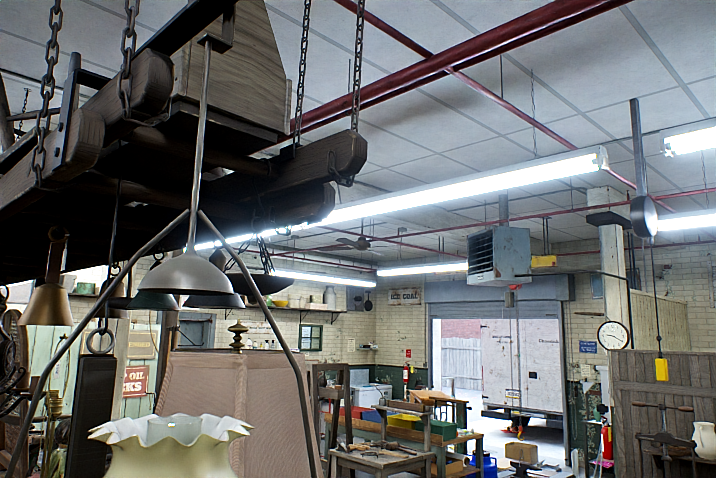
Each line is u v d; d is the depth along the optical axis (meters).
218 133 0.800
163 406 0.714
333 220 4.077
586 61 2.880
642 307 5.609
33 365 4.722
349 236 8.311
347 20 2.562
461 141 4.116
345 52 2.855
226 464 0.427
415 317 10.164
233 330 0.811
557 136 3.097
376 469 4.362
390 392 10.072
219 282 0.442
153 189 0.904
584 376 7.708
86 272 7.005
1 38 2.810
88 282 6.758
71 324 0.902
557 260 8.280
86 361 0.672
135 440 0.385
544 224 7.040
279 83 0.847
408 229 7.627
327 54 2.881
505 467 7.169
